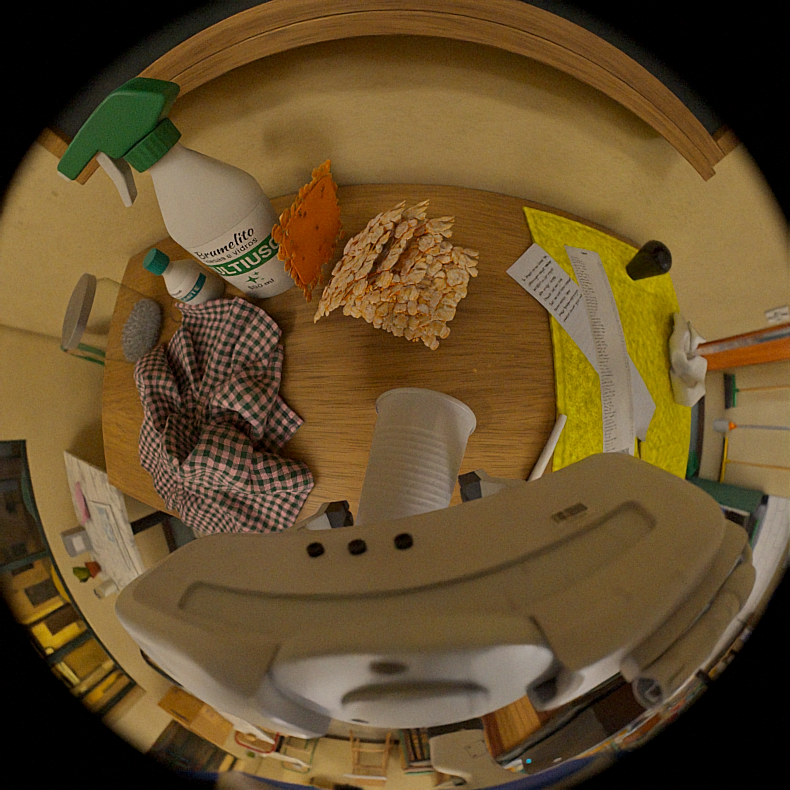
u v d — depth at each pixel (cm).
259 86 7.3
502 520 6.4
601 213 20.0
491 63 5.5
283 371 22.4
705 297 22.8
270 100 9.4
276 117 11.7
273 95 8.9
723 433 69.5
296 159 18.1
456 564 5.2
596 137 9.0
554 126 10.3
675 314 19.4
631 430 20.4
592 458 7.6
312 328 22.5
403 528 7.6
